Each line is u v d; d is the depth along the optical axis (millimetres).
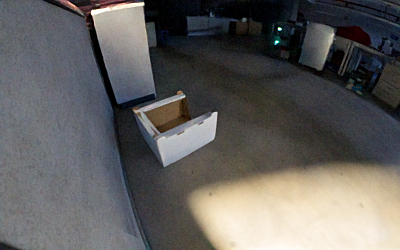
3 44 91
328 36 1912
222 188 737
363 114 1284
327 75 2364
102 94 926
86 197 260
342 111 1310
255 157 883
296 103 1392
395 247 276
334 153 862
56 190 170
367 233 412
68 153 255
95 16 753
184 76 1909
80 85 466
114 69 1075
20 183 102
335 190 650
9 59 108
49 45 240
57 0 253
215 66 2244
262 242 519
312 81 1965
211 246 525
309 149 909
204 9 12272
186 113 1181
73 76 403
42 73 206
